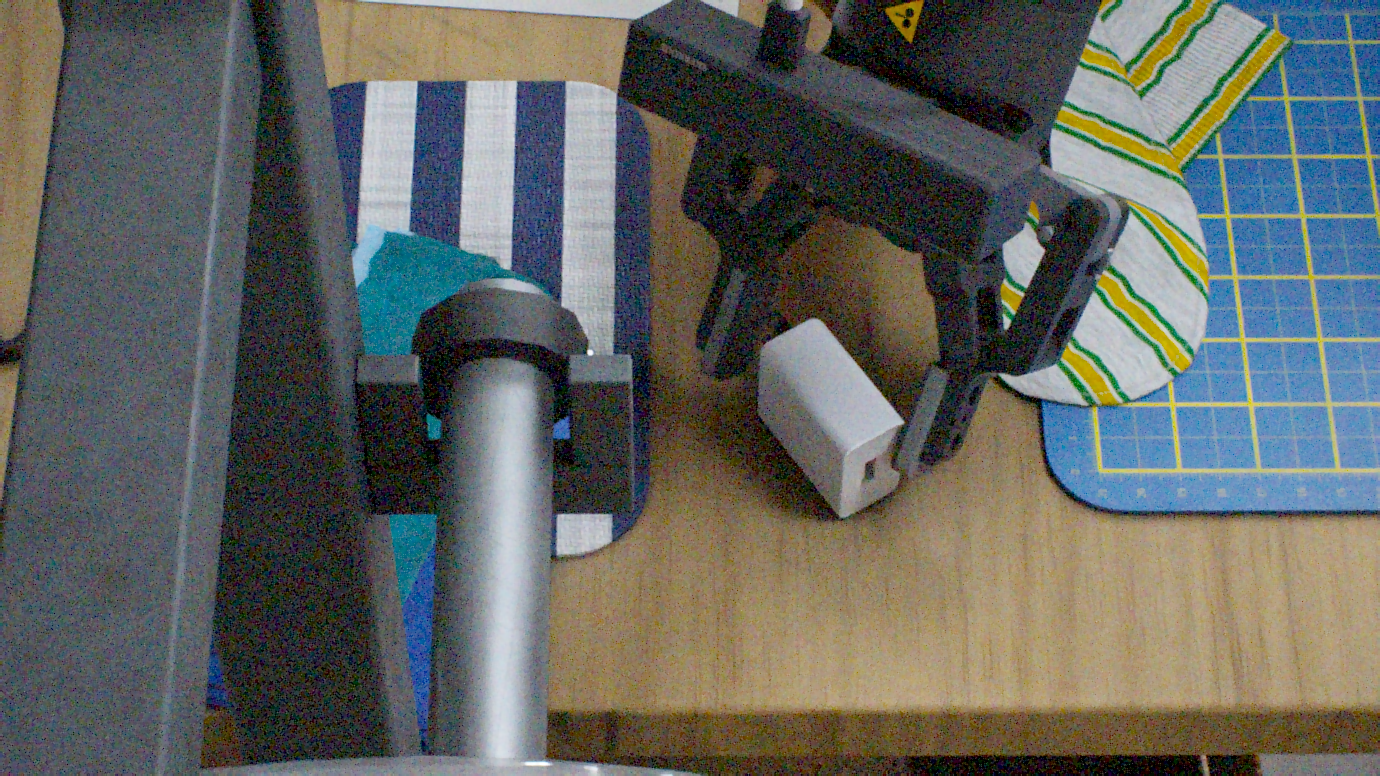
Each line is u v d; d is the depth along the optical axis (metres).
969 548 1.004
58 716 0.469
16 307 1.053
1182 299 1.052
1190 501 1.012
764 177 1.085
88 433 0.496
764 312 1.022
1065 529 1.009
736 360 1.020
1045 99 0.950
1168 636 0.987
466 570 0.673
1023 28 0.933
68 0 0.559
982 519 1.010
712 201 1.003
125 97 0.533
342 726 0.786
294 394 0.663
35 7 1.125
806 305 1.056
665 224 1.074
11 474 0.492
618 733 0.983
